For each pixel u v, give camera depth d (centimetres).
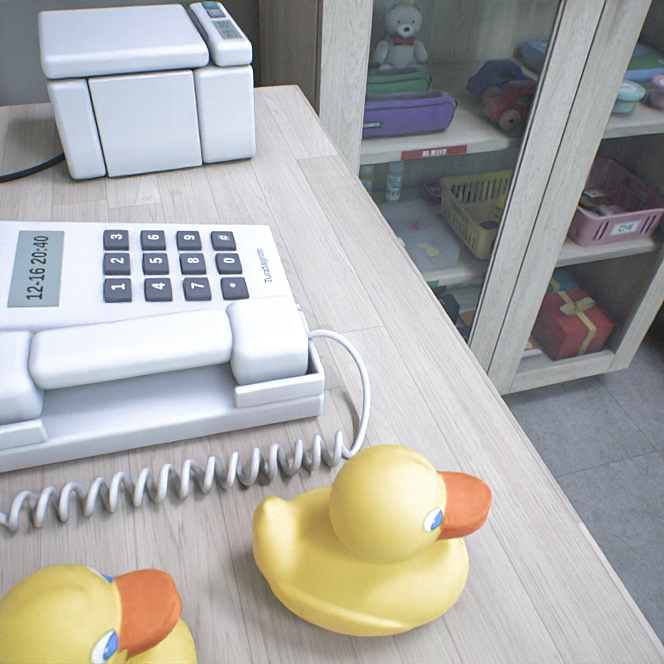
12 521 28.4
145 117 50.5
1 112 61.6
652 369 161.1
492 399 36.9
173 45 48.2
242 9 105.6
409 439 34.5
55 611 18.2
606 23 86.2
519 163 98.6
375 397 36.6
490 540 30.2
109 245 39.4
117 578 20.6
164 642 22.4
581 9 83.6
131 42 48.3
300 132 61.5
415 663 26.0
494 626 27.2
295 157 57.6
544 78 89.3
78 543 29.1
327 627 25.0
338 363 38.5
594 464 138.3
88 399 32.7
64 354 30.0
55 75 46.2
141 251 40.2
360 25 76.3
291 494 31.6
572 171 102.5
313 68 80.9
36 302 34.8
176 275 39.0
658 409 151.1
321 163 57.0
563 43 86.2
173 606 19.9
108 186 52.4
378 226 49.9
